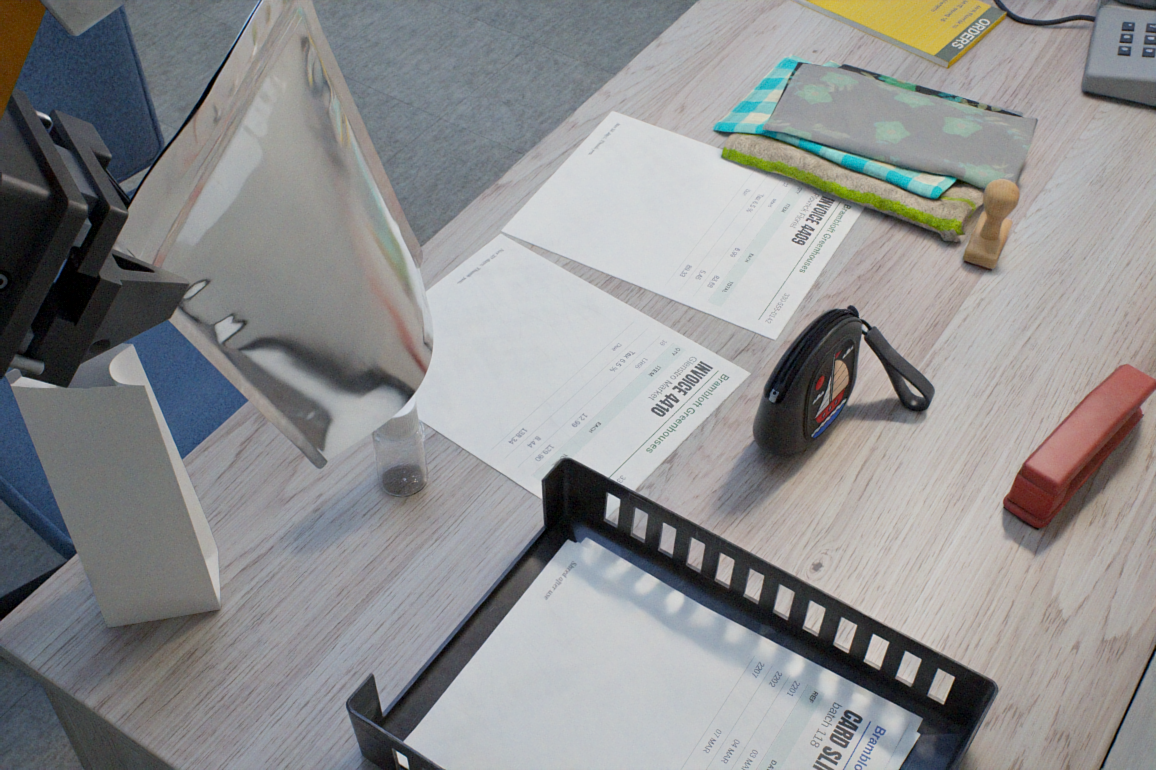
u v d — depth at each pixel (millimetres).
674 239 1309
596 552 1059
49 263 467
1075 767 954
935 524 1092
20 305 470
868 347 1220
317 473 1116
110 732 981
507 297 1253
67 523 931
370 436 1142
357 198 655
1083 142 1421
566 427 1151
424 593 1041
